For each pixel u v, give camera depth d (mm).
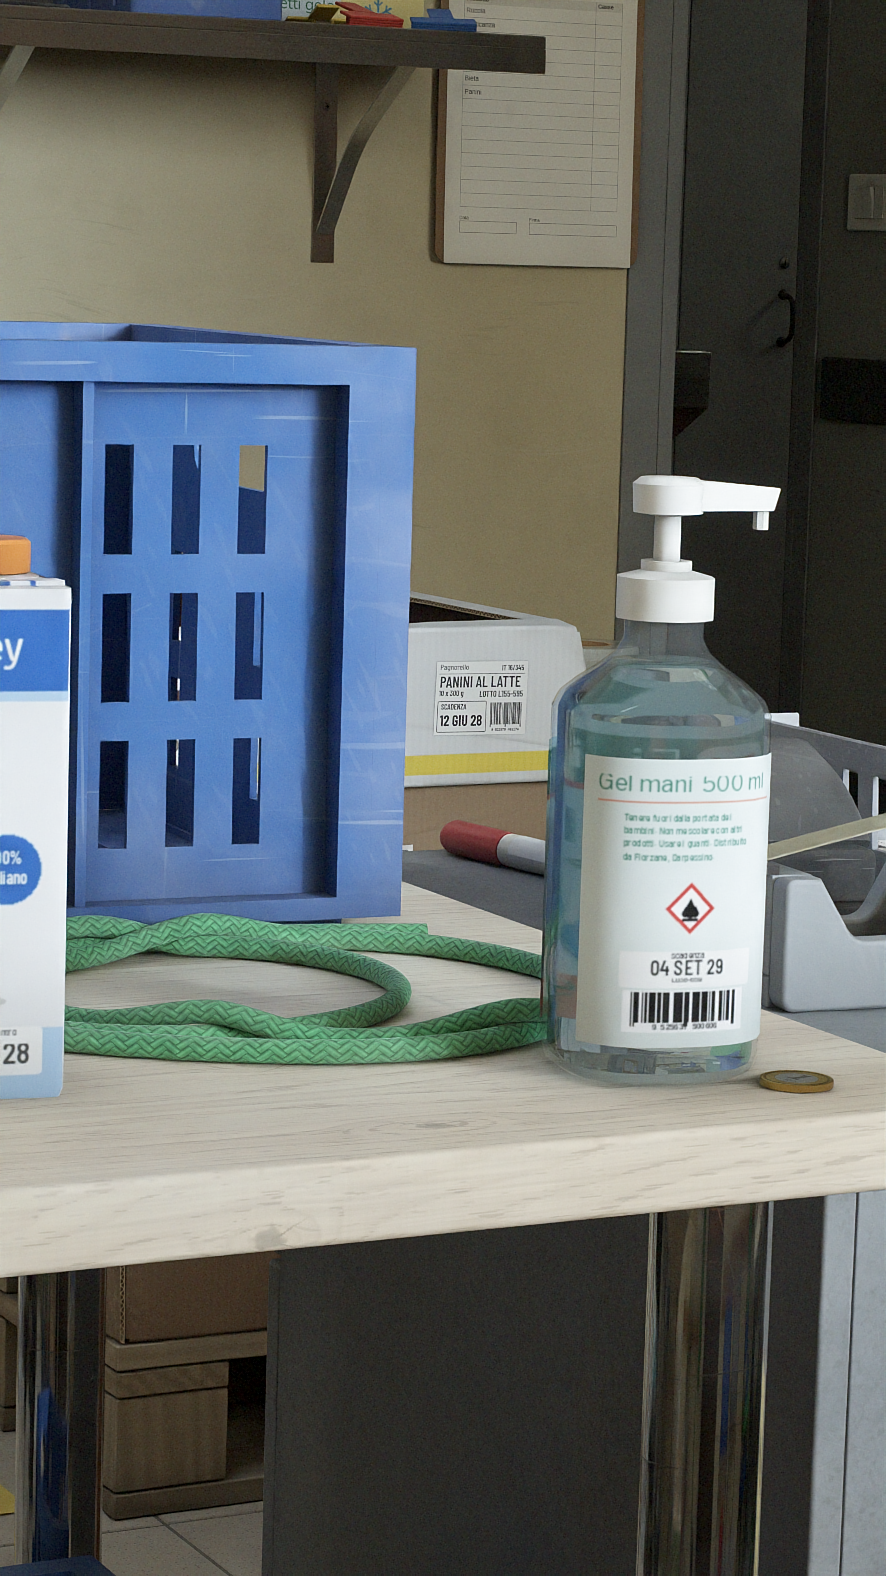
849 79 5502
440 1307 1624
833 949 1432
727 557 7419
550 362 3862
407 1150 1108
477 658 3138
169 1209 1070
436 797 3140
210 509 1412
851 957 1436
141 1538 3055
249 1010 1233
